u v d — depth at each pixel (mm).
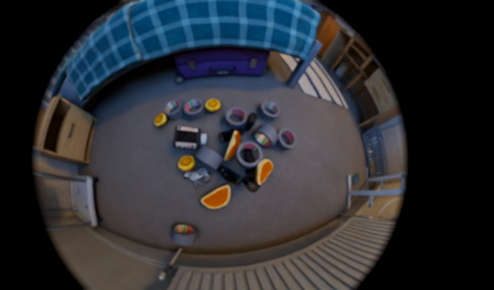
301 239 381
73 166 427
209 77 573
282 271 186
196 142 404
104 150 509
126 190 462
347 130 505
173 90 561
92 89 253
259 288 147
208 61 448
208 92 549
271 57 629
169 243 414
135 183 468
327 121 515
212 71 492
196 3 100
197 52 381
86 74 151
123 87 612
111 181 471
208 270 249
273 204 442
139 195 457
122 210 441
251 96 540
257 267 241
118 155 498
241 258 360
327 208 419
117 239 365
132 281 142
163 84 577
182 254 394
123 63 245
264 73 580
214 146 492
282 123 509
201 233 426
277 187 455
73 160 334
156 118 490
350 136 496
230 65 483
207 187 462
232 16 168
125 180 471
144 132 516
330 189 438
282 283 140
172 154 490
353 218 238
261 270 218
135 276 175
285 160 475
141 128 521
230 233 424
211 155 384
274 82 564
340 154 472
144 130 518
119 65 241
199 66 477
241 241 415
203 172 444
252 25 200
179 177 471
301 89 559
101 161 495
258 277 190
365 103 432
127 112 550
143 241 411
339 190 432
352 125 516
